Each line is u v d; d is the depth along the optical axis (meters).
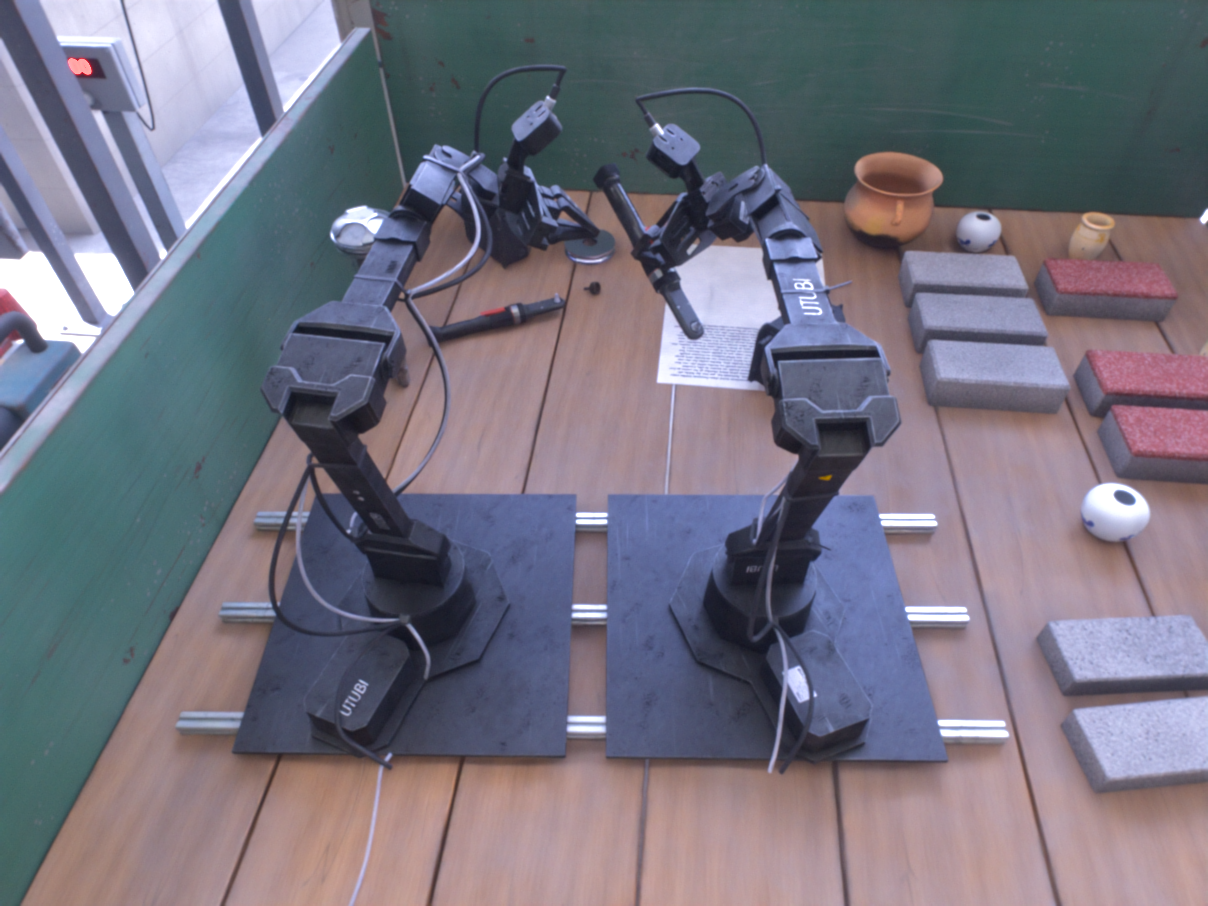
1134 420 1.210
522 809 0.900
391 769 0.934
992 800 0.898
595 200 1.782
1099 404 1.279
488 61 1.625
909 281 1.484
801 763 0.929
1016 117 1.583
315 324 0.738
